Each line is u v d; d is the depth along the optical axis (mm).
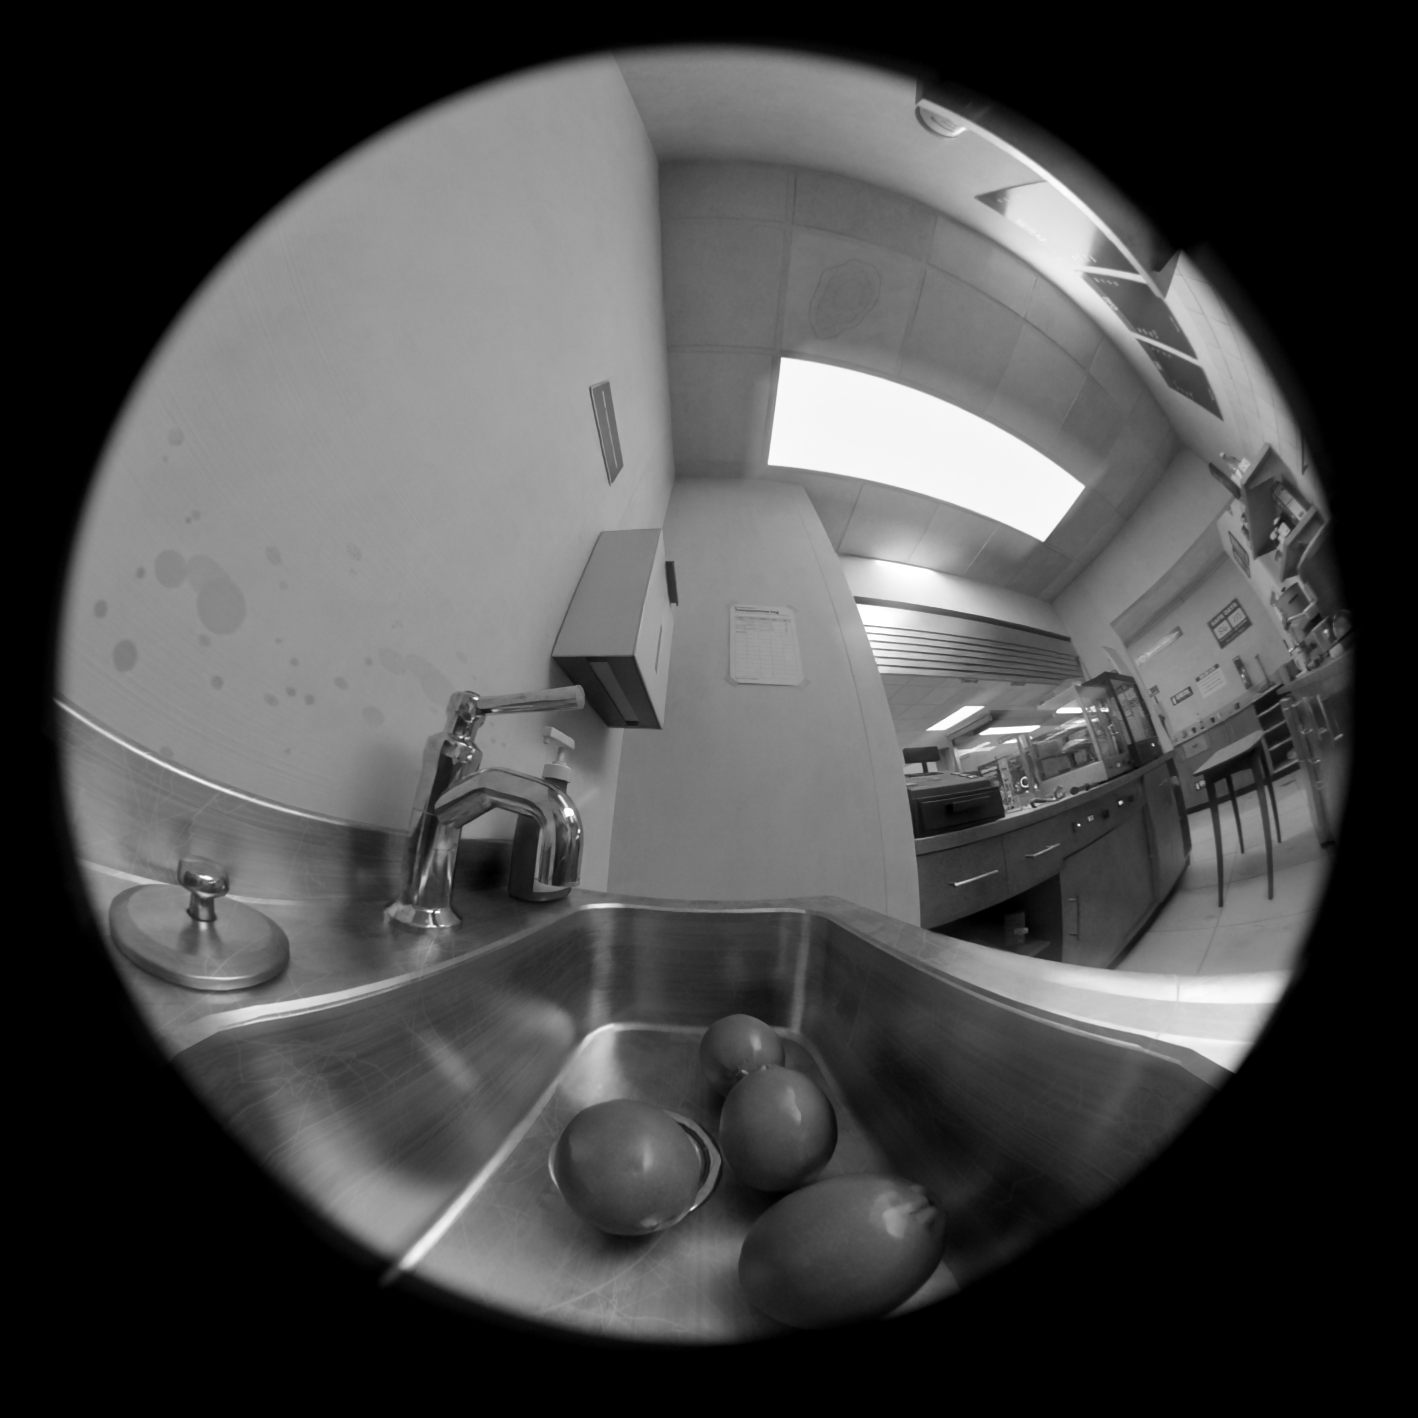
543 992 124
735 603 916
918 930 126
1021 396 590
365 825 97
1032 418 655
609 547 464
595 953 197
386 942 61
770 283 515
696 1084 103
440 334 76
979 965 68
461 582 191
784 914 230
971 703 3897
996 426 792
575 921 195
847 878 544
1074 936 358
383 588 120
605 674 412
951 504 1302
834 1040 119
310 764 74
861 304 523
